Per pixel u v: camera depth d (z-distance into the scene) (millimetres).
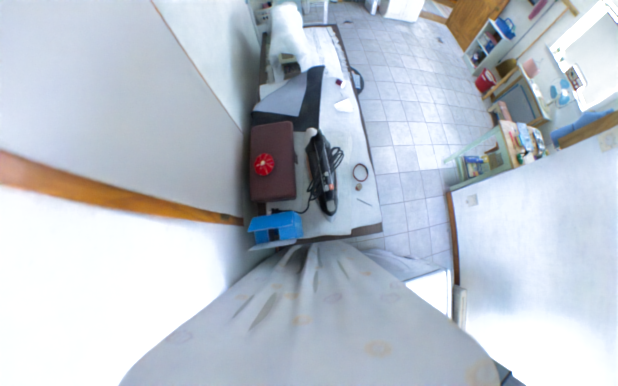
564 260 347
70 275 81
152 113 241
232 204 634
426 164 1568
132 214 219
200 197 425
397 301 287
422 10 2088
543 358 313
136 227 225
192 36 367
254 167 639
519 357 486
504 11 940
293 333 238
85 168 109
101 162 137
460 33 1802
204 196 446
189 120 375
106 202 154
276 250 1364
